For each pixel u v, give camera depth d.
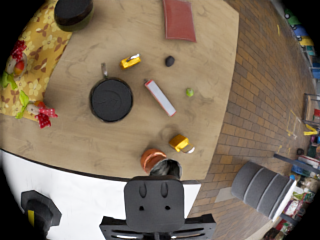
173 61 0.365
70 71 0.285
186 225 0.146
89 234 0.481
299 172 3.279
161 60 0.371
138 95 0.364
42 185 0.378
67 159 0.313
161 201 0.103
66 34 0.257
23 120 0.246
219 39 0.436
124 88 0.267
